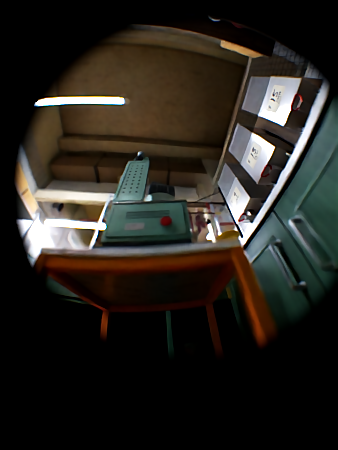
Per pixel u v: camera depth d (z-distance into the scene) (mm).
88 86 2015
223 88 2382
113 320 750
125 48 1784
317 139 260
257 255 428
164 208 472
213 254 257
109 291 354
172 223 425
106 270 222
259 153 693
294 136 688
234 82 2332
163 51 1909
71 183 2205
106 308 414
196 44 1382
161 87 2253
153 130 2686
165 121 2618
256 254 436
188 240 390
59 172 2127
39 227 1853
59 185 2105
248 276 223
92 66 1840
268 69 1305
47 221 1958
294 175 324
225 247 269
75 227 3070
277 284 332
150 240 378
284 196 352
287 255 322
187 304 479
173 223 425
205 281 372
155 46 1844
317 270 237
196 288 402
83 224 2098
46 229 2031
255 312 177
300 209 298
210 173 2410
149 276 306
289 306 279
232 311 923
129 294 380
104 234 378
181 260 245
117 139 2544
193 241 4677
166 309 460
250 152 768
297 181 314
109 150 2543
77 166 2131
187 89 2330
